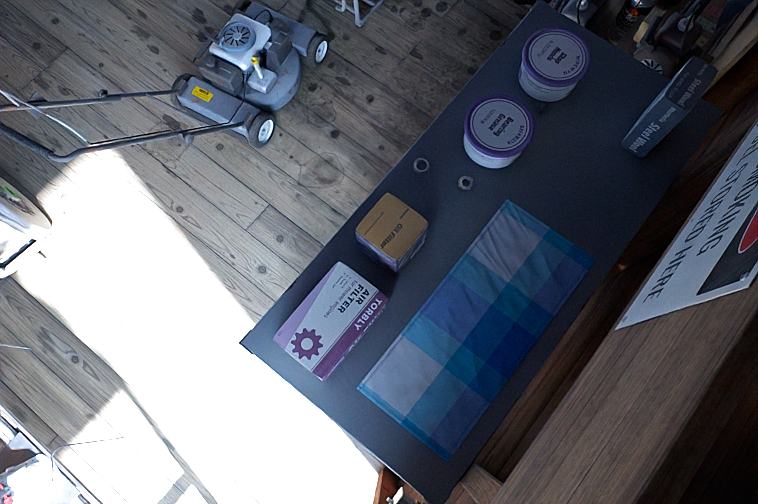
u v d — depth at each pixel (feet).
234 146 9.219
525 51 2.867
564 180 2.880
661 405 1.030
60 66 9.700
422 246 2.785
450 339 2.646
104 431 7.935
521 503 1.348
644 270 3.423
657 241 3.363
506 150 2.713
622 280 3.790
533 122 2.749
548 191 2.863
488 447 3.910
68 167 9.138
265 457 7.817
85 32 9.897
